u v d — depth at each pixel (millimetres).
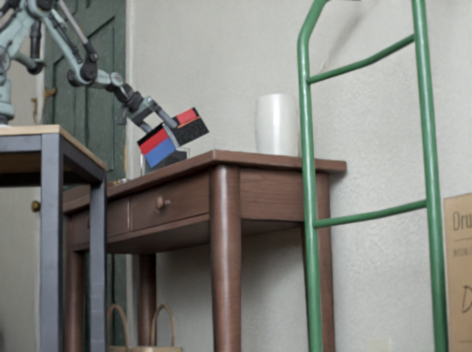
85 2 3599
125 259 3068
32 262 3946
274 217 1936
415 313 1802
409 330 1813
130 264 2991
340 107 2074
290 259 2206
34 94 4088
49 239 1702
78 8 3665
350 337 1979
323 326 1944
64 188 3661
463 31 1740
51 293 1683
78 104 3576
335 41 2109
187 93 2751
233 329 1831
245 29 2475
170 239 2317
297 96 2231
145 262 2734
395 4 1926
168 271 2777
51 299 1681
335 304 2036
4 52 1981
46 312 1677
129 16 3150
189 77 2747
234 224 1874
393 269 1872
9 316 4204
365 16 2015
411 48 1872
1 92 1966
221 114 2558
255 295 2333
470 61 1718
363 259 1961
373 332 1912
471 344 1183
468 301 1195
